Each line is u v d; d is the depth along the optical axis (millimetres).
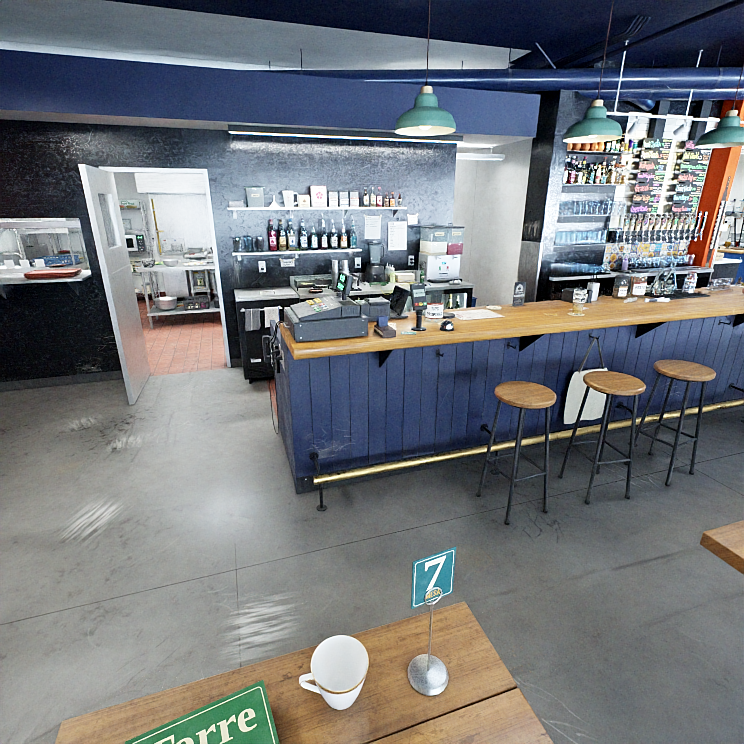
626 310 2993
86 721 629
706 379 2686
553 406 3273
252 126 4056
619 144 5197
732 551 934
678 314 2943
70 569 2254
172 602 2062
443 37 4328
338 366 2630
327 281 4850
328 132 4268
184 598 2082
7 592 2123
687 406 3745
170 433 3604
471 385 2978
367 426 2830
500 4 3633
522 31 4193
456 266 5187
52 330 4402
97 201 3645
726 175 5819
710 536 976
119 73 3549
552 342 3072
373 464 2940
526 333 2615
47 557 2332
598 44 4255
